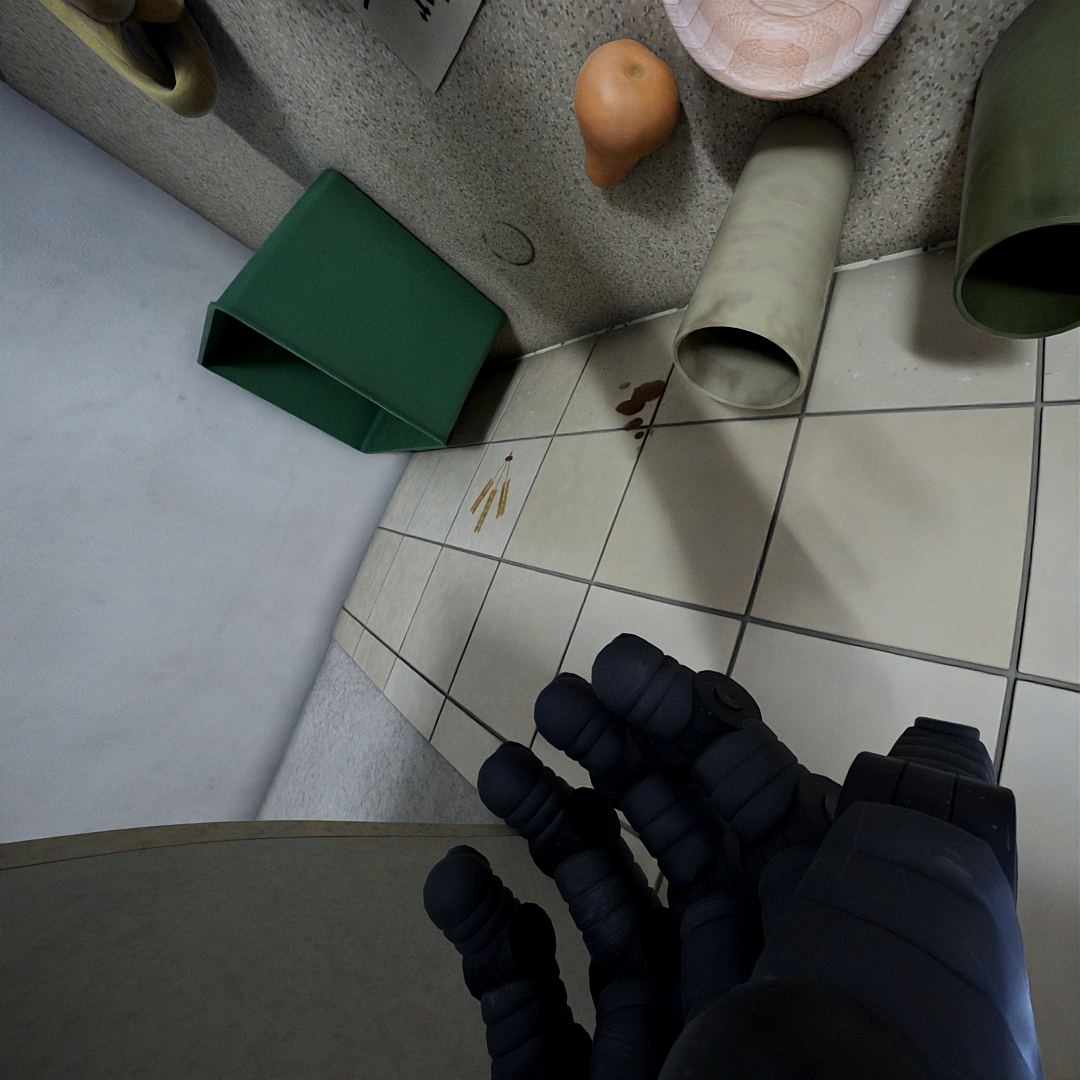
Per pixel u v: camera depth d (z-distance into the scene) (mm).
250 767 694
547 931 83
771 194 255
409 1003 166
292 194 508
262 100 400
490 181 414
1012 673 206
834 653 263
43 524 535
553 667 398
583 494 472
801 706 262
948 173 281
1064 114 167
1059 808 174
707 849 78
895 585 257
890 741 225
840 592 276
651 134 275
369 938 188
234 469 665
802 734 254
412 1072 145
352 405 773
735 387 298
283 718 728
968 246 180
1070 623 197
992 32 219
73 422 545
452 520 633
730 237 255
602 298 535
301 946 173
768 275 236
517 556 499
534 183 404
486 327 600
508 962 75
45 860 175
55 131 529
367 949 182
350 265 468
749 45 226
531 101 328
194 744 644
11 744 533
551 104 326
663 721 79
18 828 542
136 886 175
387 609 656
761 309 230
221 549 659
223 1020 142
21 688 533
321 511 762
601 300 539
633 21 261
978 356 277
